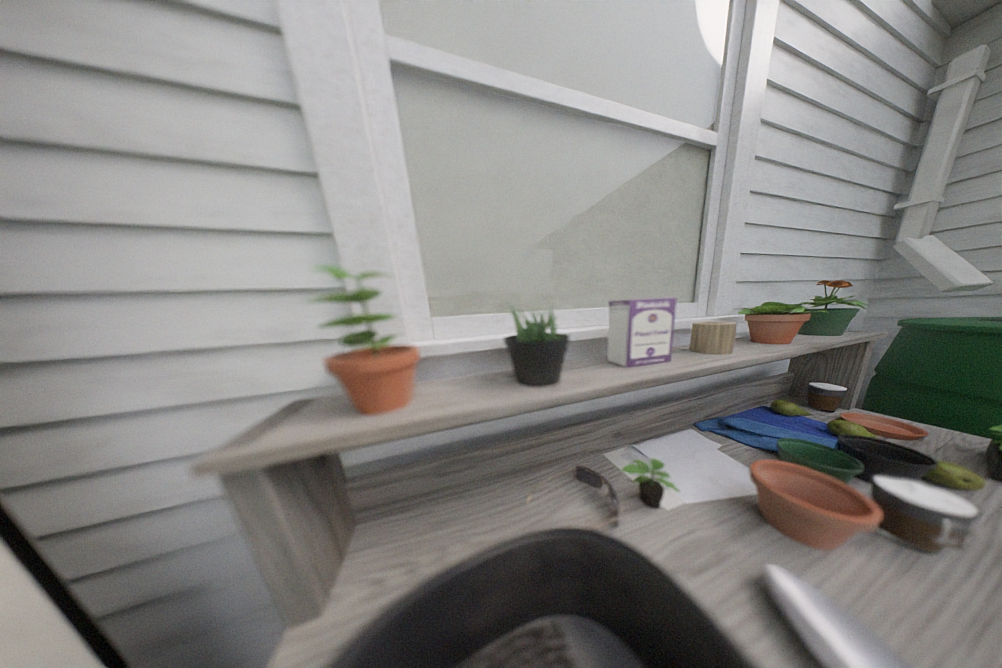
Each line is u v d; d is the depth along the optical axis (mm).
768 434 570
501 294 508
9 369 294
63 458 322
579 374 401
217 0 285
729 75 564
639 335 417
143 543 371
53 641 237
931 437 560
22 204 269
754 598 278
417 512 422
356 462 452
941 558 309
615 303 430
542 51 437
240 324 356
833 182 791
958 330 626
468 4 387
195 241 324
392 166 382
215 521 398
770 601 275
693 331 525
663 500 421
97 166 284
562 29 441
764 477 392
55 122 265
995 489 409
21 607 223
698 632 196
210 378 357
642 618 234
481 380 395
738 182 617
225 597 427
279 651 254
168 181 304
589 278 574
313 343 396
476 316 480
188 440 363
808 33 615
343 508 369
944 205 879
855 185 841
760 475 389
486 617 248
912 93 837
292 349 387
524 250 505
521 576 264
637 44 494
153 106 288
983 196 817
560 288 553
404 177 390
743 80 562
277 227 345
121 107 280
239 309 353
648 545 344
